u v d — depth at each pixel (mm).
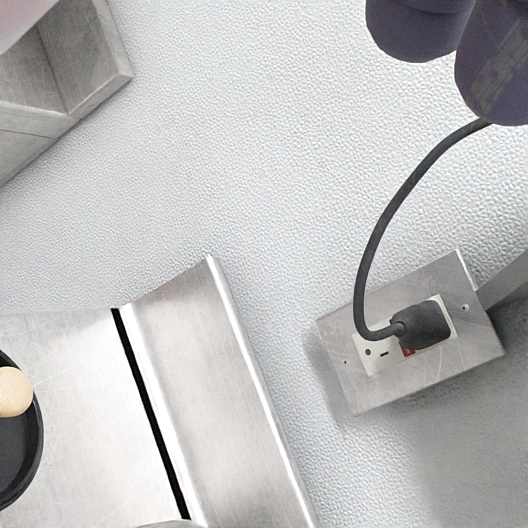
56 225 838
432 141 607
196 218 734
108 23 775
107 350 694
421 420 613
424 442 611
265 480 654
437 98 605
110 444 650
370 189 636
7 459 547
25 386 499
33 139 811
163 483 676
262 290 694
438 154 485
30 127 786
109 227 795
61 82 798
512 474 574
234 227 710
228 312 676
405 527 620
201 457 691
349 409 647
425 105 610
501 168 578
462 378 594
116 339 709
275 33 685
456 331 567
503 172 577
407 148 618
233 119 710
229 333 674
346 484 649
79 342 673
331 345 623
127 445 664
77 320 683
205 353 688
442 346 573
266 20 691
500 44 83
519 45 82
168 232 753
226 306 677
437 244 605
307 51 668
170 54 751
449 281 570
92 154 808
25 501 567
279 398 684
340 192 651
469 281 562
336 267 653
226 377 676
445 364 572
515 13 80
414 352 583
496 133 580
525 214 568
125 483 644
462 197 594
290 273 678
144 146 769
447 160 600
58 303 837
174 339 707
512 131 573
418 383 583
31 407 573
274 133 686
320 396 662
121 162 786
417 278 583
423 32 101
